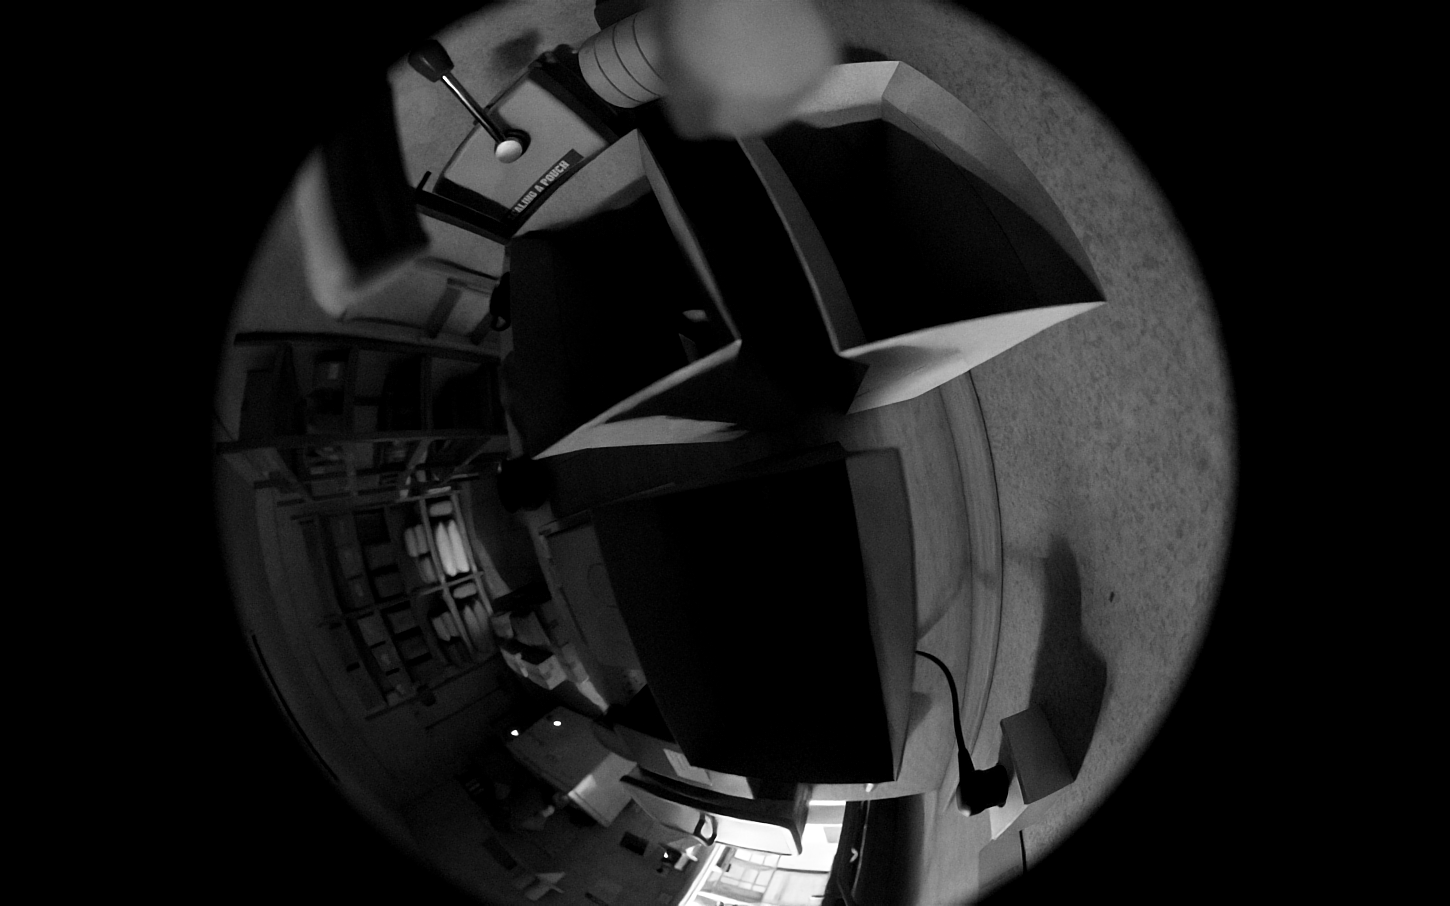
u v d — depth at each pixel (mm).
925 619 257
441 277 615
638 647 96
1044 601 111
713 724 107
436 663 1554
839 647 167
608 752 1494
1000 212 52
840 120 79
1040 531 122
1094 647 50
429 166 239
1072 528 88
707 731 104
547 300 125
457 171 153
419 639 1502
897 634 67
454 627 1893
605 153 90
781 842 184
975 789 62
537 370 116
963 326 54
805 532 303
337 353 496
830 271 75
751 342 167
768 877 1231
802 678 147
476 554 2439
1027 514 138
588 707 1973
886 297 230
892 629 70
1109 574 53
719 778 218
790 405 233
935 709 244
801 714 117
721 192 161
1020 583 147
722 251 230
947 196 74
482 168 173
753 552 202
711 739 104
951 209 77
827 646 173
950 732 230
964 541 240
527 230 116
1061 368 81
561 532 323
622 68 57
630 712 285
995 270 72
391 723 845
